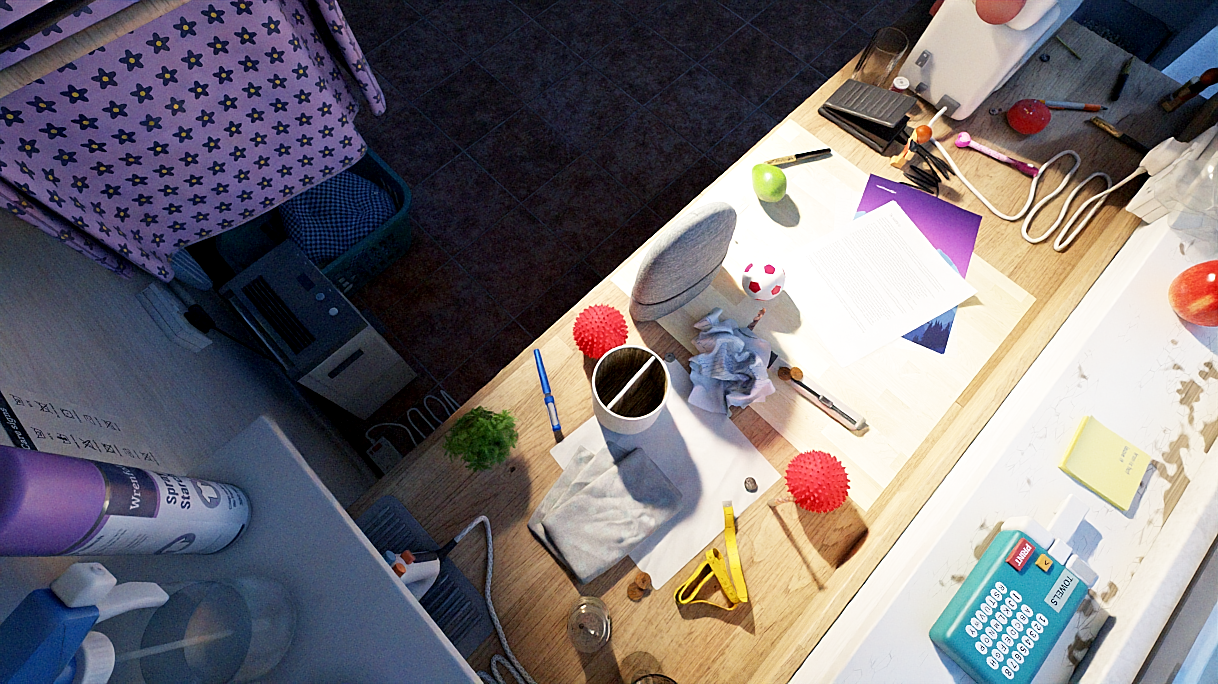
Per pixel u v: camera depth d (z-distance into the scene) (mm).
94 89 619
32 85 584
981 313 948
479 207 2059
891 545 761
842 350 921
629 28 2383
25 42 553
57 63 299
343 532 465
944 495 756
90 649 283
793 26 2398
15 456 287
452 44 2335
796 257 980
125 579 451
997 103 1110
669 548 811
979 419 824
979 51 963
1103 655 556
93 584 255
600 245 2010
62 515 302
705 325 900
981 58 969
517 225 2034
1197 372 682
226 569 454
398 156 2133
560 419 876
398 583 458
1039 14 876
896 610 585
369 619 443
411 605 447
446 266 1972
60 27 565
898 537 771
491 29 2368
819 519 829
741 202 1019
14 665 241
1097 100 1116
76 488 310
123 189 739
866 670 565
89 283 1020
